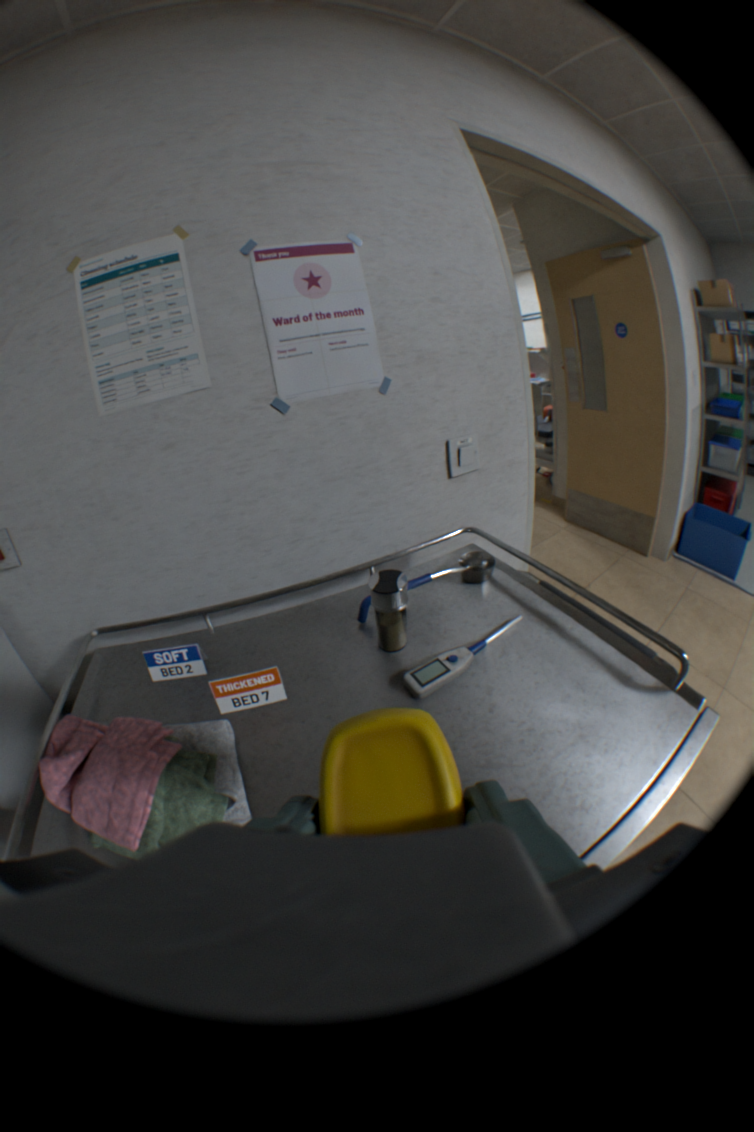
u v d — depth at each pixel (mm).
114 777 212
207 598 653
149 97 391
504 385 683
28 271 450
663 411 1167
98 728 323
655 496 1316
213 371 565
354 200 536
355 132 494
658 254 836
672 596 1007
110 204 454
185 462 589
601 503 1808
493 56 416
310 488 643
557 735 206
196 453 590
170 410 565
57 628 605
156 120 416
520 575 481
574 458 2020
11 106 289
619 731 161
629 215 714
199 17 302
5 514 536
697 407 1053
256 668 442
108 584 608
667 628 869
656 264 886
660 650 799
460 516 729
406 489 684
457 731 268
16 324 469
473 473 712
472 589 493
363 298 583
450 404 664
